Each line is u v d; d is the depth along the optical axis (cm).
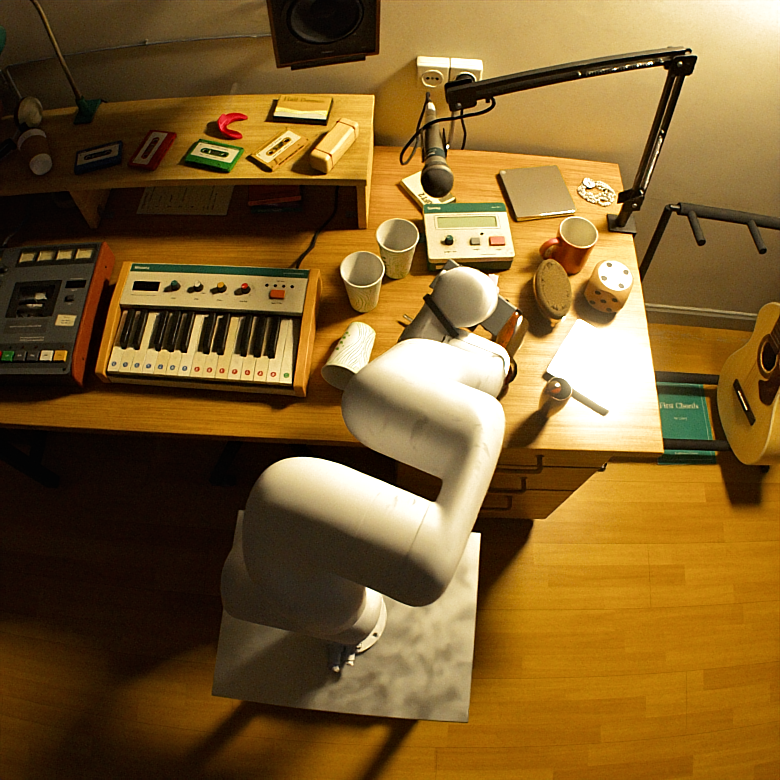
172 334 113.2
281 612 52.4
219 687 97.0
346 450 189.3
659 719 159.6
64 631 166.4
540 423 114.0
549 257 124.8
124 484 183.9
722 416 185.1
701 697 161.6
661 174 143.9
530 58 116.2
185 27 110.2
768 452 159.7
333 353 112.1
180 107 122.0
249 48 116.1
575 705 161.8
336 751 156.8
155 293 115.9
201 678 163.3
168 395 115.0
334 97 122.8
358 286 111.4
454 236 123.5
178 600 171.4
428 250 122.1
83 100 117.5
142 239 128.6
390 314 122.0
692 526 181.3
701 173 141.6
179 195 132.7
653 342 205.1
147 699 160.3
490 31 110.8
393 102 129.8
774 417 155.5
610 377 115.9
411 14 108.2
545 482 138.3
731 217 138.2
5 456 152.4
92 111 121.3
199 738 156.9
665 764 154.4
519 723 160.1
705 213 138.1
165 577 173.7
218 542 178.1
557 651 167.7
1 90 120.2
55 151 117.9
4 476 183.7
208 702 160.8
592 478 186.9
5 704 156.7
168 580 173.4
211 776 152.9
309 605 52.5
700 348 204.7
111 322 113.6
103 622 168.0
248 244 128.0
